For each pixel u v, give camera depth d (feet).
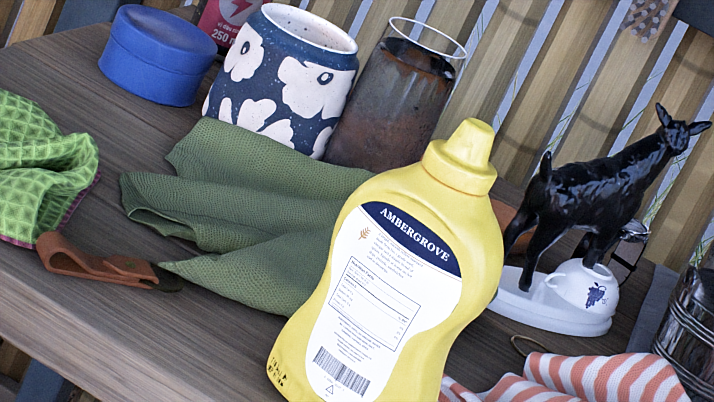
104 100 4.327
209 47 4.515
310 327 3.300
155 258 3.655
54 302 3.306
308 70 4.212
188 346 3.372
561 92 5.346
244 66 4.253
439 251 3.154
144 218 3.783
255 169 4.229
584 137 5.323
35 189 3.457
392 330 3.213
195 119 4.476
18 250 3.429
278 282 3.616
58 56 4.464
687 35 5.199
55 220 3.594
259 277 3.599
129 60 4.433
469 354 3.894
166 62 4.415
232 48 4.315
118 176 3.951
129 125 4.251
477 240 3.143
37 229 3.456
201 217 3.878
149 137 4.236
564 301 4.272
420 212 3.152
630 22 4.831
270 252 3.696
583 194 4.118
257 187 4.183
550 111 5.365
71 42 4.595
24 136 3.773
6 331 3.348
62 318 3.300
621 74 5.252
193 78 4.486
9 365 6.194
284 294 3.609
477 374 3.817
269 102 4.234
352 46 4.367
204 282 3.573
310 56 4.215
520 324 4.173
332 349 3.272
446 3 5.402
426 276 3.173
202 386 3.256
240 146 4.227
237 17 4.891
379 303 3.215
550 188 4.103
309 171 4.275
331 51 4.233
